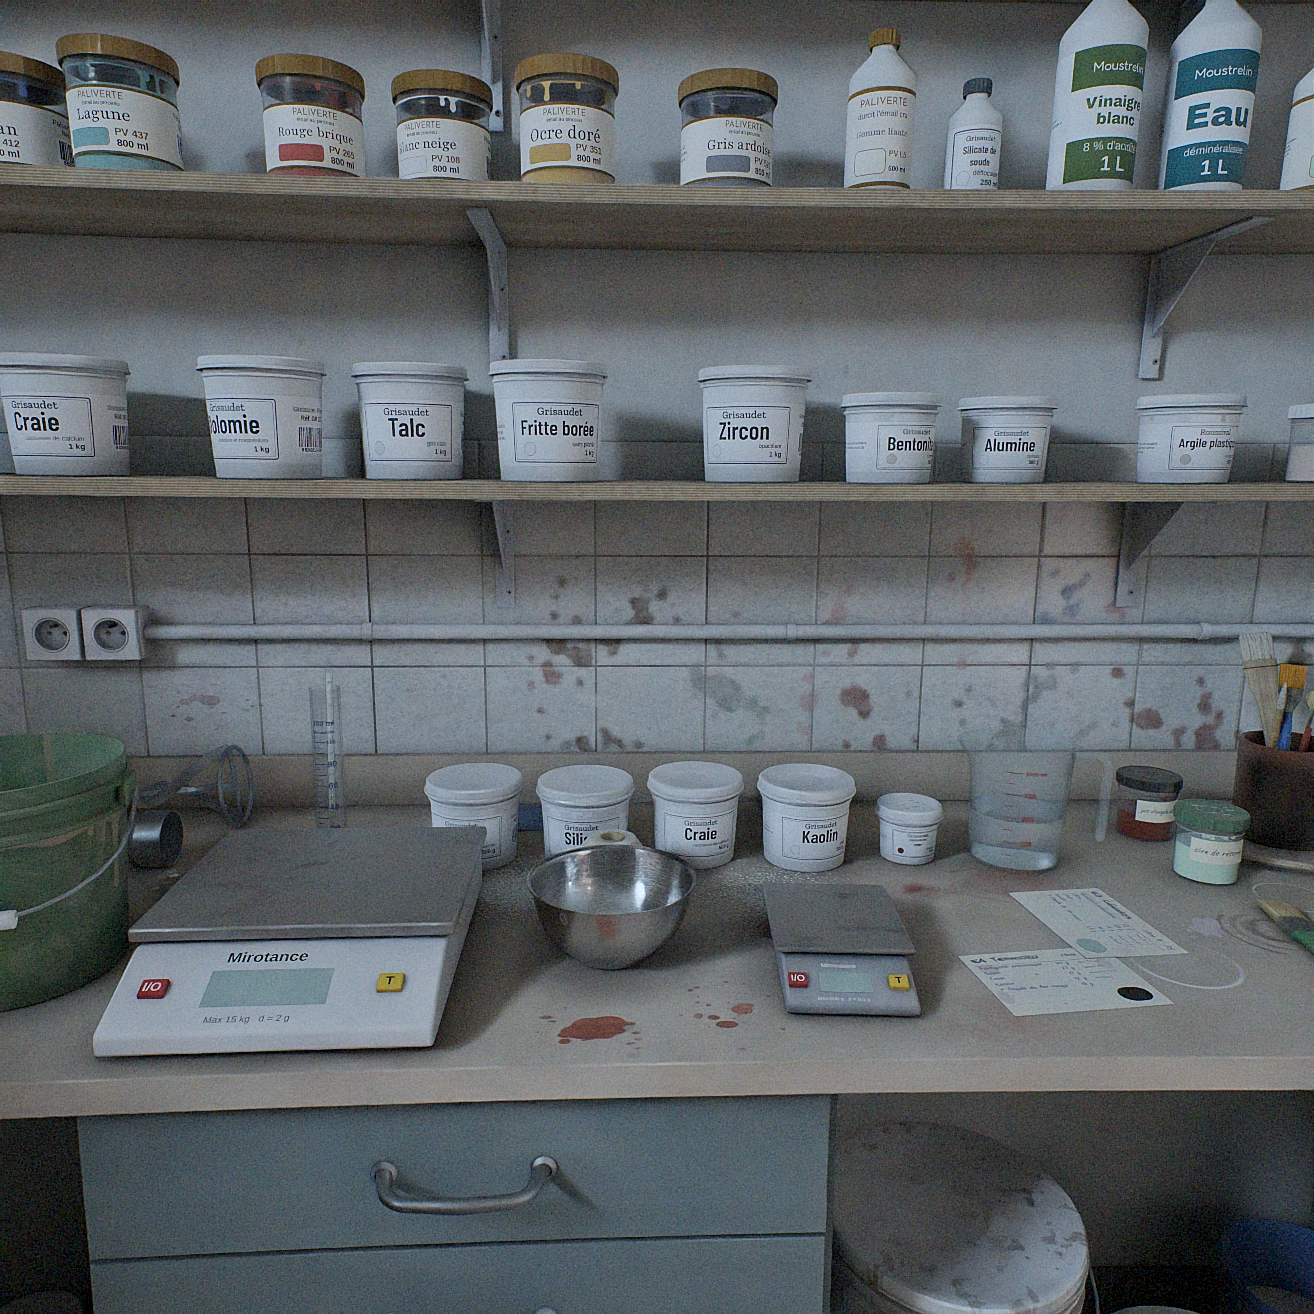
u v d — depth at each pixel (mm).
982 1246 1019
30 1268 1493
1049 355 1308
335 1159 809
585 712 1368
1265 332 1315
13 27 1185
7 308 1242
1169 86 1138
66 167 1000
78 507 1286
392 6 1197
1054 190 1045
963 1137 1178
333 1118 802
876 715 1387
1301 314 1313
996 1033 831
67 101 1031
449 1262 832
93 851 886
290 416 1097
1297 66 1256
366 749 1364
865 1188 1095
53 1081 765
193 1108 773
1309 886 1130
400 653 1341
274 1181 811
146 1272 820
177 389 1268
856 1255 1003
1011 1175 1118
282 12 1193
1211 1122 1538
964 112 1112
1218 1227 1573
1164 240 1202
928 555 1347
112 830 908
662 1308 850
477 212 1056
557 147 1039
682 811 1139
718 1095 792
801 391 1150
